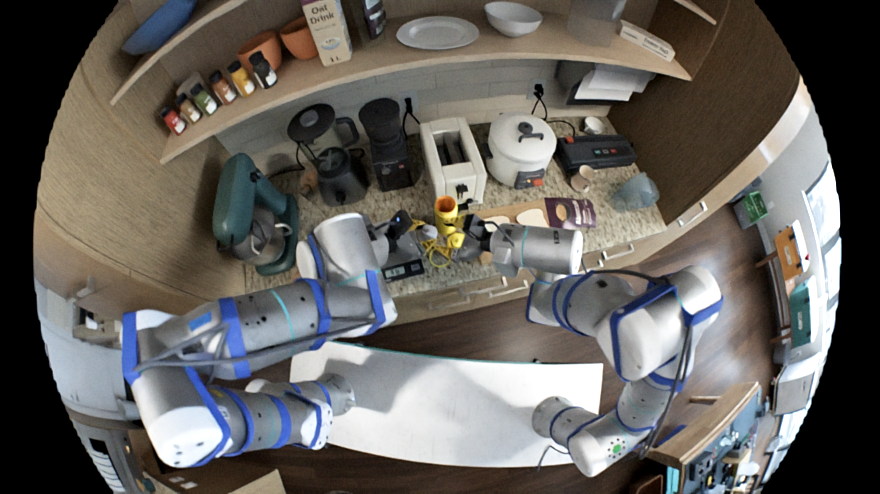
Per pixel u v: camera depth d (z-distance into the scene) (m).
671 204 0.919
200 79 0.498
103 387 1.116
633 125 1.023
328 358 0.920
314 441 0.469
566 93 1.043
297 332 0.345
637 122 0.989
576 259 0.547
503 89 1.000
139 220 0.449
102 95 0.214
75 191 0.198
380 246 0.639
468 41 0.537
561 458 0.758
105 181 0.310
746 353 1.451
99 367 1.171
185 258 0.638
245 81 0.506
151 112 0.444
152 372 0.168
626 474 1.297
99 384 1.063
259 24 0.512
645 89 0.855
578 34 0.600
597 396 0.829
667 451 0.892
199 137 0.521
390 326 1.793
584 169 0.997
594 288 0.397
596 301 0.377
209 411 0.204
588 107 1.134
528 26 0.513
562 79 0.920
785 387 0.883
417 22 0.586
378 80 0.862
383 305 0.494
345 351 0.928
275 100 0.528
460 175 0.864
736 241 1.862
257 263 0.831
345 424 0.836
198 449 0.165
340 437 0.818
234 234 0.687
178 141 0.526
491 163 1.008
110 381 1.284
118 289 0.429
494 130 0.914
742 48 0.278
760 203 1.803
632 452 1.361
